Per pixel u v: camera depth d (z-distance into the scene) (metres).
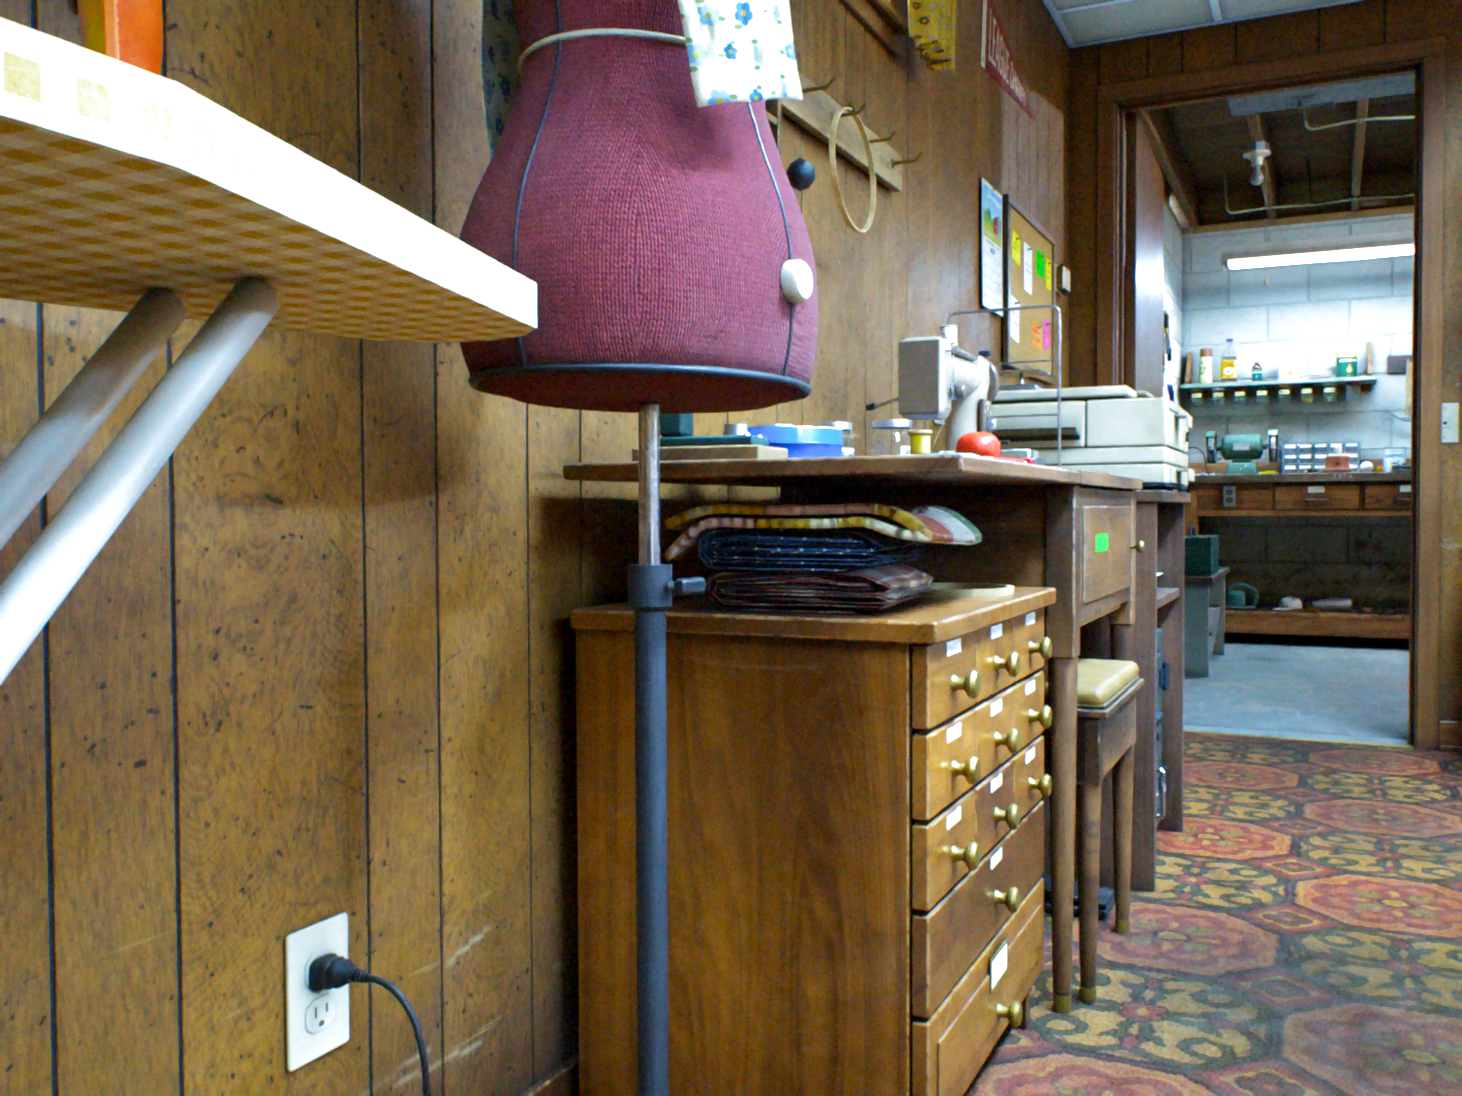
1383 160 6.476
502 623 1.292
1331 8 3.694
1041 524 1.727
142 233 0.549
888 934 1.214
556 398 1.023
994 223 3.109
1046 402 2.462
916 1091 1.209
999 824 1.453
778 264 0.978
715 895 1.295
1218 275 6.969
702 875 1.301
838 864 1.235
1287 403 6.656
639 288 0.899
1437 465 3.597
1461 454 3.580
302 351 1.039
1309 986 1.832
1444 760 3.462
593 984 1.363
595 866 1.358
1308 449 6.635
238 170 0.482
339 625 1.080
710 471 1.258
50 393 0.835
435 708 1.196
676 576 1.634
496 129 1.083
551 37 0.951
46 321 0.832
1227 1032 1.673
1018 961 1.534
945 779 1.248
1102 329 3.993
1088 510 1.790
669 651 1.311
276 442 1.014
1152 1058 1.595
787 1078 1.265
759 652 1.266
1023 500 1.737
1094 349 4.016
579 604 1.424
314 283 0.671
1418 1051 1.612
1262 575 6.911
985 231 3.030
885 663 1.208
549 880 1.373
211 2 0.952
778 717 1.259
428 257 0.661
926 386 1.927
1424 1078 1.535
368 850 1.117
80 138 0.410
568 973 1.409
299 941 1.034
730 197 0.944
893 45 2.385
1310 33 3.720
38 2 0.825
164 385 0.607
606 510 1.475
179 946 0.934
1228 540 6.983
